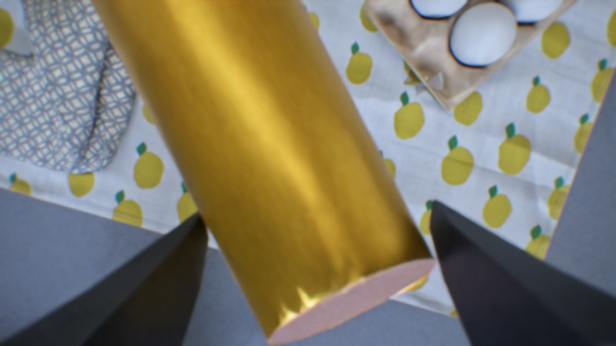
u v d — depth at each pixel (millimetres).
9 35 307
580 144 312
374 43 305
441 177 316
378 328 331
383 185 94
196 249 101
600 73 306
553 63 305
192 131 87
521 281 69
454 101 289
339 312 113
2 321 334
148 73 89
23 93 296
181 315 92
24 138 299
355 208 85
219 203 89
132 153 316
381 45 305
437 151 314
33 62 292
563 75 306
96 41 267
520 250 79
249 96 82
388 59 306
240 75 82
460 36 263
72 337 61
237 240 89
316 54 94
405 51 287
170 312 87
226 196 86
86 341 61
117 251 326
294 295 84
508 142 312
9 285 330
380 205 90
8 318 333
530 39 284
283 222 83
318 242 82
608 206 318
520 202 317
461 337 331
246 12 85
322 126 87
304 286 83
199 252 103
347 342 333
